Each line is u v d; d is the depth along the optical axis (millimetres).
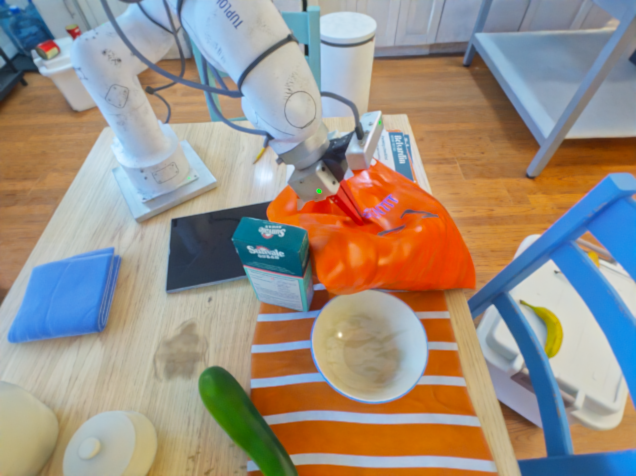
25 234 1648
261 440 397
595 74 1306
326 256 397
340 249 403
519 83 1888
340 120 846
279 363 489
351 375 466
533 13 2320
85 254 601
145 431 396
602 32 2244
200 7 309
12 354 512
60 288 554
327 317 476
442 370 475
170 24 496
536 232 1554
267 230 413
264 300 536
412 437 428
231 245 609
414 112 2153
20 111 2322
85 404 466
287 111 350
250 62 320
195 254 601
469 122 2072
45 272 573
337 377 447
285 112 350
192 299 559
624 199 468
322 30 1544
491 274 1430
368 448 423
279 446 400
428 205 534
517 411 1089
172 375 486
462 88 2306
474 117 2102
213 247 609
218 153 784
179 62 2668
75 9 2403
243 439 398
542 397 612
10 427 364
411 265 449
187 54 2679
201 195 704
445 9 2293
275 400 459
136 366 496
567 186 1723
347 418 444
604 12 2320
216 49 320
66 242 640
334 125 834
